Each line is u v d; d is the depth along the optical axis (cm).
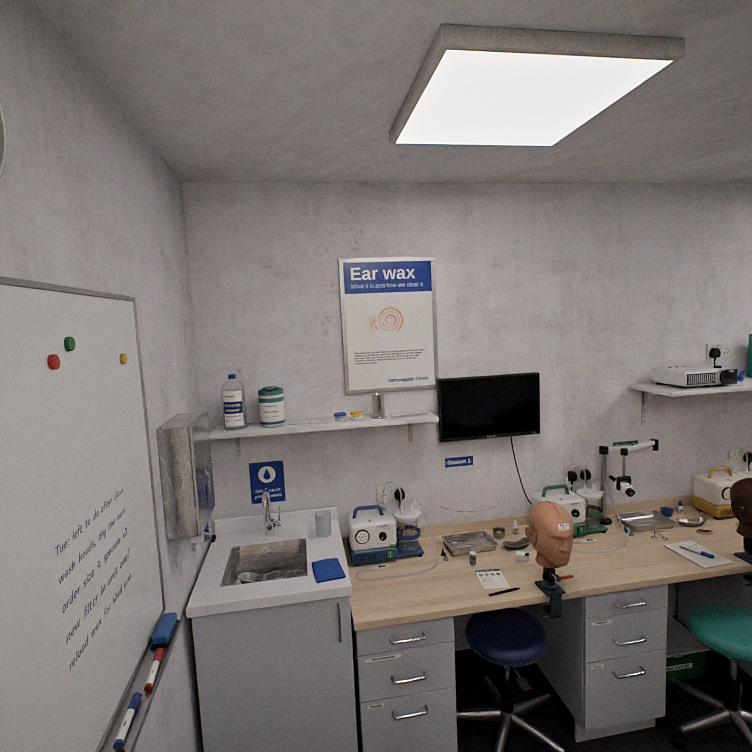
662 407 260.0
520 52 109.4
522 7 100.0
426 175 215.6
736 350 264.3
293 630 175.1
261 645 173.6
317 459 230.8
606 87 128.1
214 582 180.3
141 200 150.3
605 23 106.9
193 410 203.9
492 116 143.6
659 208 248.1
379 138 168.9
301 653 176.5
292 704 177.9
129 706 105.2
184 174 199.0
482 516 248.4
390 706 184.7
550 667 227.2
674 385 245.1
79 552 93.4
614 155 199.2
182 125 150.8
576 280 244.3
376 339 229.2
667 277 252.8
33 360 81.5
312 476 231.2
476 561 214.7
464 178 222.9
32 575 77.3
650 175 231.9
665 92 142.7
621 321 250.8
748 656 186.7
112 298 117.7
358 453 234.0
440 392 230.1
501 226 234.9
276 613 173.4
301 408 227.1
